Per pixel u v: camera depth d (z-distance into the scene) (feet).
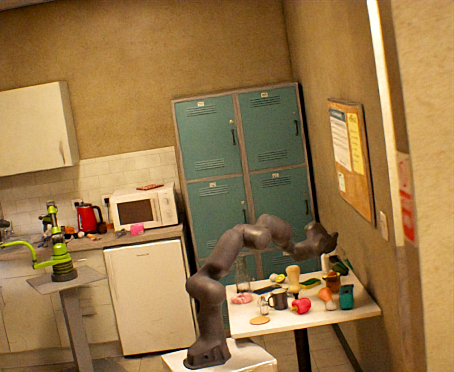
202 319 10.059
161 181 17.764
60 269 14.770
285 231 10.647
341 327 15.278
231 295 12.487
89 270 15.446
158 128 17.592
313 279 12.421
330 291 11.413
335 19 10.993
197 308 17.268
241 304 11.918
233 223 16.470
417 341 5.087
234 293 12.576
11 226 17.594
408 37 4.539
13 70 17.284
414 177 4.674
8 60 17.244
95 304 16.229
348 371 13.987
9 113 16.358
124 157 17.654
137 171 17.712
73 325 15.011
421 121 4.621
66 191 17.738
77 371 15.326
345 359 14.601
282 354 15.417
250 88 16.344
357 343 13.379
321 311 10.984
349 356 14.528
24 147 16.483
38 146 16.489
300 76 16.121
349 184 11.647
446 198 4.701
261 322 10.857
